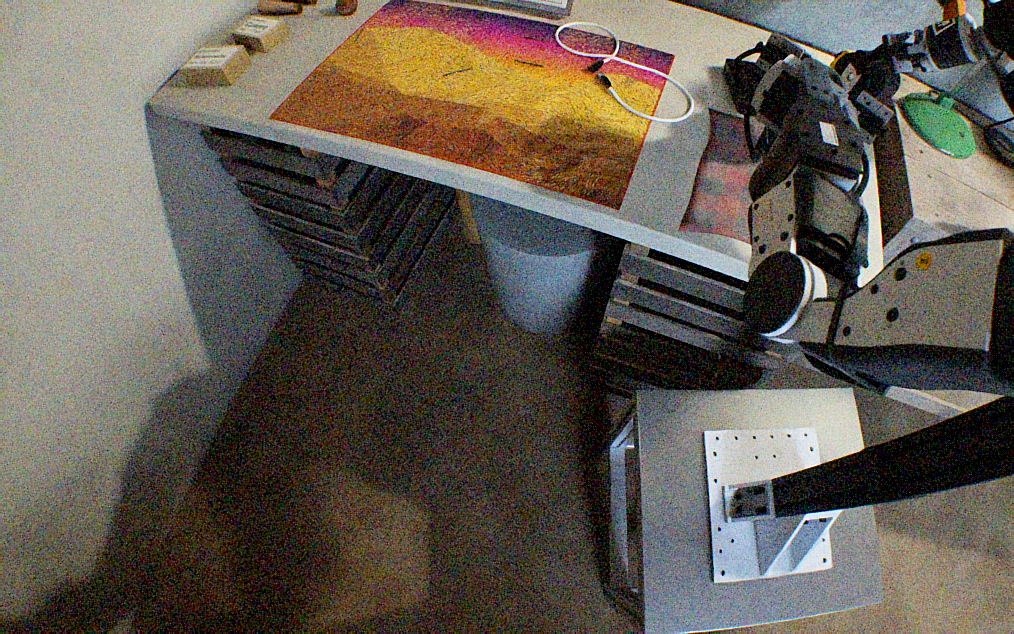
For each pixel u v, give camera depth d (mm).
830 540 697
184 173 827
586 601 1047
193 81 667
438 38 733
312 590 1005
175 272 887
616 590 910
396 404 1237
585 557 1095
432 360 1299
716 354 1303
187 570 980
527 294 1123
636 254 708
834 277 286
